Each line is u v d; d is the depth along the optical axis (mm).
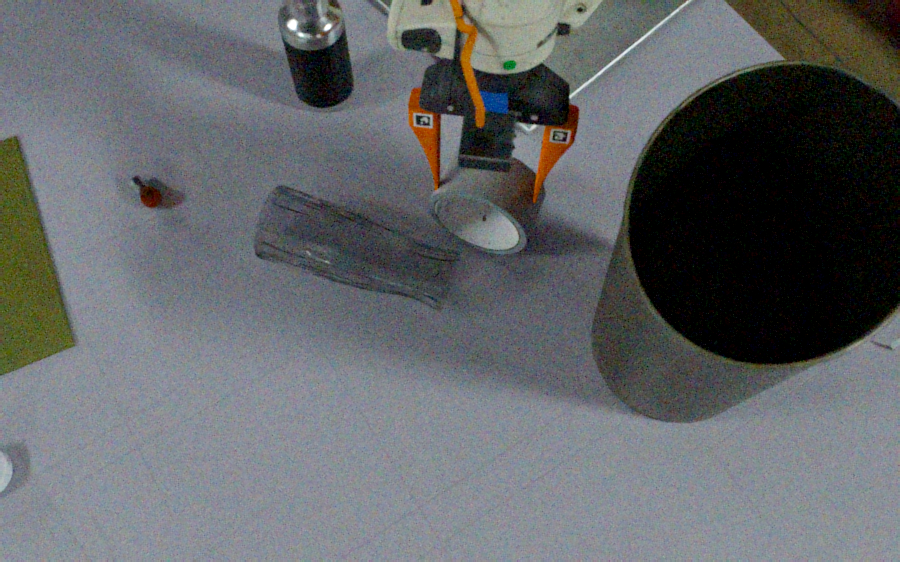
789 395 797
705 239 757
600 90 955
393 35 601
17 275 846
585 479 761
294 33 821
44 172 904
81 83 957
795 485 759
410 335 822
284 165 909
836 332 611
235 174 903
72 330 823
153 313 831
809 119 640
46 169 905
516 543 736
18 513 746
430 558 730
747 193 725
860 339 506
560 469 765
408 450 772
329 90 900
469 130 621
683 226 753
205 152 916
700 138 652
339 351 815
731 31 994
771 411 790
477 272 853
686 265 748
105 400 792
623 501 753
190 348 815
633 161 913
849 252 654
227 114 938
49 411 787
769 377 536
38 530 740
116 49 979
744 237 768
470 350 816
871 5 2192
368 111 941
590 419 786
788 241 730
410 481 760
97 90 952
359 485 758
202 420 784
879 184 617
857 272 635
